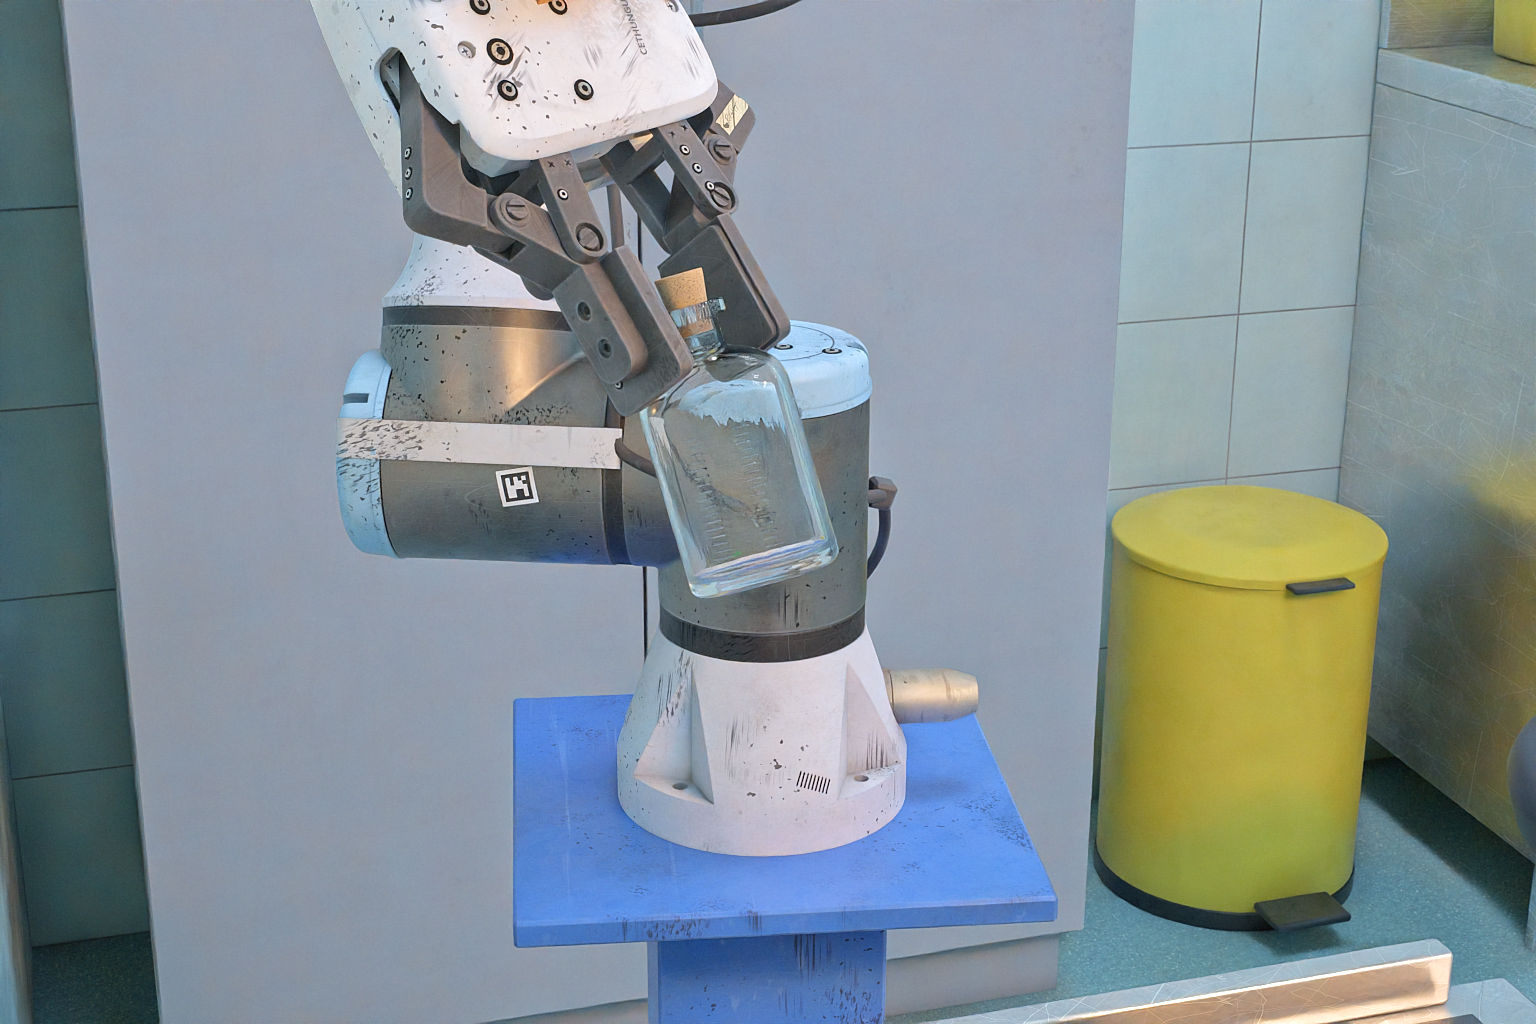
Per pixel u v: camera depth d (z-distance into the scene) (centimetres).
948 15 197.5
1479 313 247.5
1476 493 251.2
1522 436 242.1
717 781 96.8
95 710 242.5
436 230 63.2
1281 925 246.2
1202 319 266.4
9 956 205.2
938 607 216.1
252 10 180.6
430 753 205.6
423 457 94.8
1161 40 253.6
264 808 202.6
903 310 205.2
